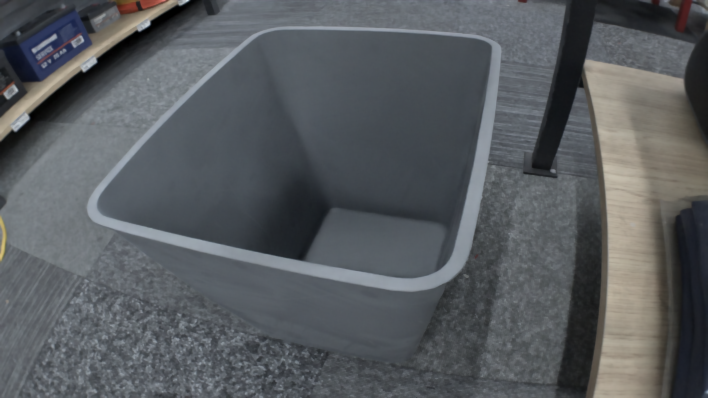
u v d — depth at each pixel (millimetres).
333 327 420
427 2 1527
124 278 736
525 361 563
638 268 350
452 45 475
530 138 911
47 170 1007
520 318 618
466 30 1318
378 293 275
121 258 772
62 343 630
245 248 570
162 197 406
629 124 499
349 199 779
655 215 391
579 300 624
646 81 572
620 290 338
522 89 1048
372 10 1496
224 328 653
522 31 1300
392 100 570
